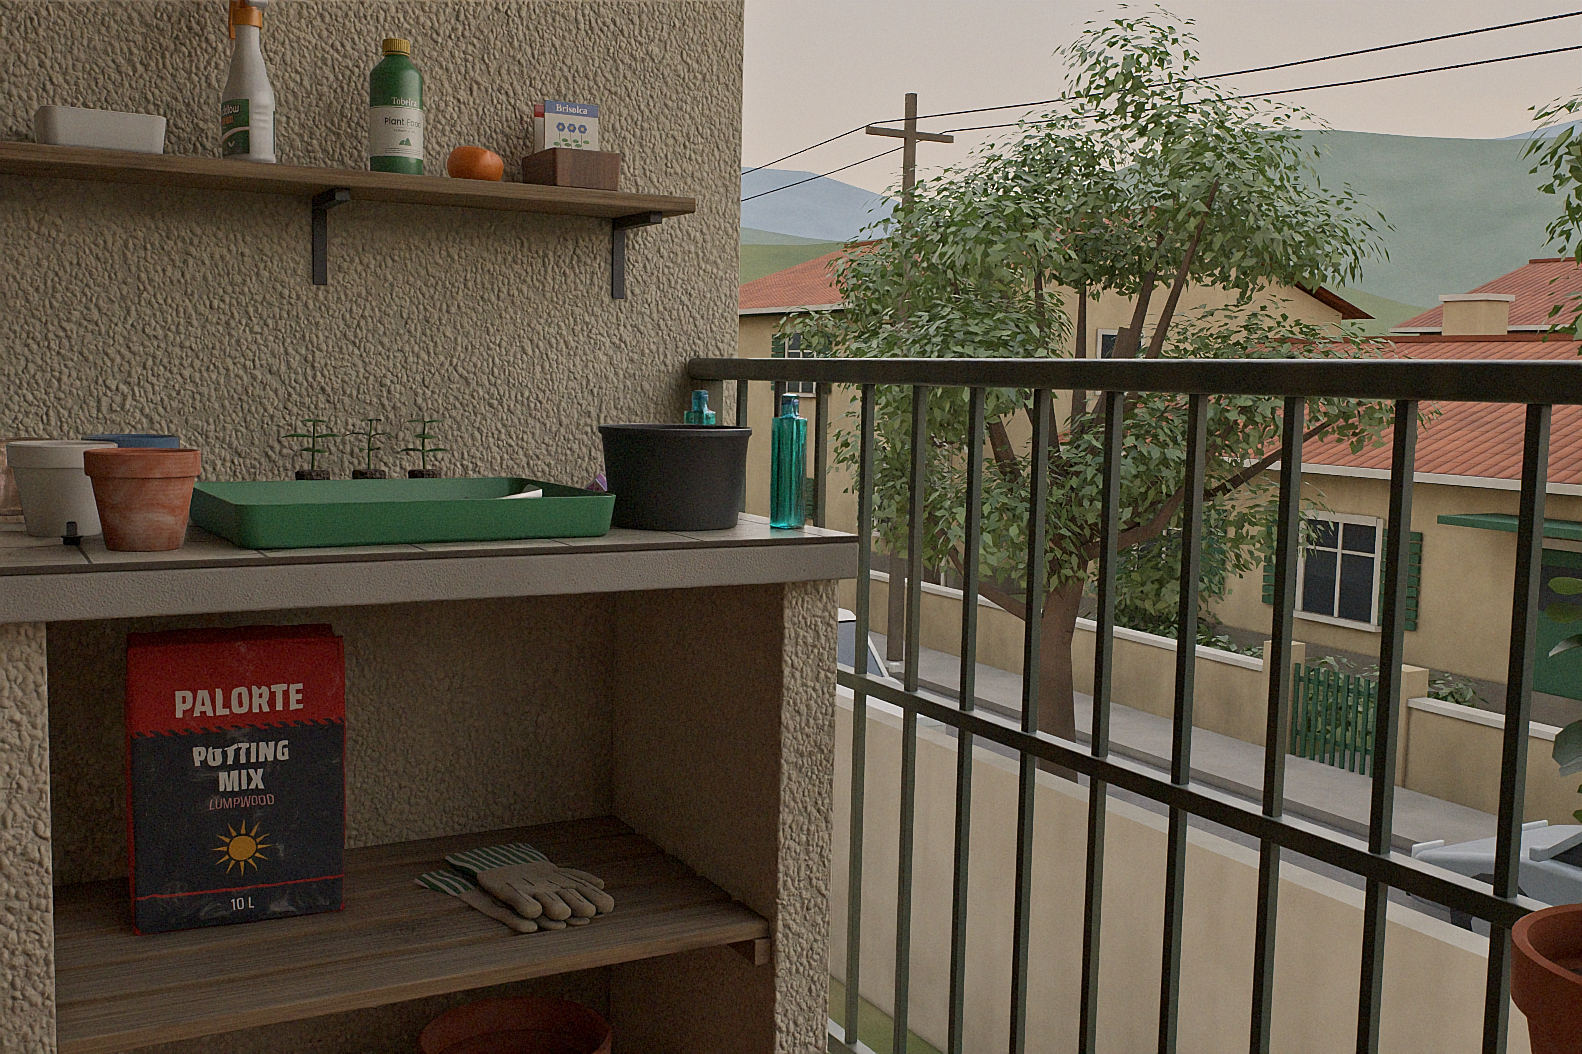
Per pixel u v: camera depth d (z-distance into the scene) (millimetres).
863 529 1830
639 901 1836
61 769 1859
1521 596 1067
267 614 1958
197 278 1880
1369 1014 1192
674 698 2000
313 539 1490
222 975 1588
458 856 1919
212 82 1866
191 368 1886
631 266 2151
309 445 1963
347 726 2022
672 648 2002
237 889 1723
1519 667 1070
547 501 1606
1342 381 1173
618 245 2135
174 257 1865
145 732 1668
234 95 1778
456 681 2087
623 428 1713
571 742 2177
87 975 1580
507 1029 2016
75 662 1855
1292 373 1217
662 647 2029
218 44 1866
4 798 1367
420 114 1896
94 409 1838
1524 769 1079
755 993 1820
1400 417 1151
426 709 2071
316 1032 2041
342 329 1969
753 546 1665
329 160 1941
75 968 1608
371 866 1951
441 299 2027
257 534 1463
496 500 1577
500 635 2111
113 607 1358
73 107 1681
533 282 2085
